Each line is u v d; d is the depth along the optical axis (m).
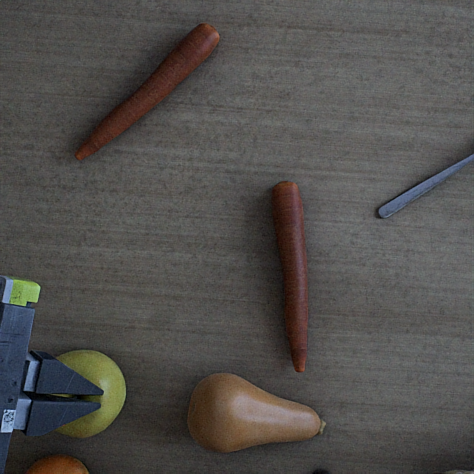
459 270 0.733
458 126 0.739
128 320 0.730
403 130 0.739
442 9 0.744
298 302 0.710
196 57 0.718
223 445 0.667
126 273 0.732
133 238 0.734
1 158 0.737
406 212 0.735
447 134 0.739
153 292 0.731
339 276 0.732
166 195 0.736
